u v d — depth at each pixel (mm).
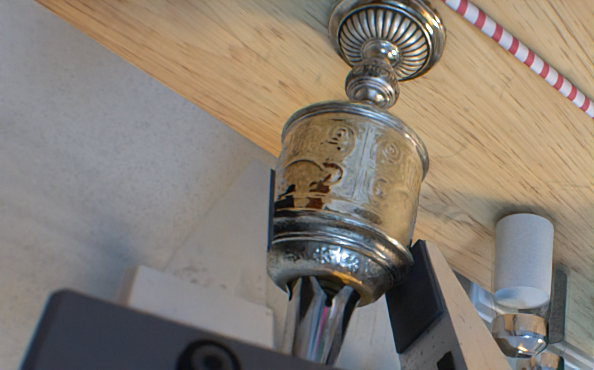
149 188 341
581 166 264
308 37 201
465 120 241
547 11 182
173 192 356
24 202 273
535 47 198
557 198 292
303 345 129
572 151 254
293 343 130
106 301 59
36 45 291
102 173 315
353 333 470
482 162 269
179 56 212
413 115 240
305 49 207
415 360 147
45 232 280
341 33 187
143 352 58
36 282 271
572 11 181
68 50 307
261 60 213
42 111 289
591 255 350
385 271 143
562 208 301
